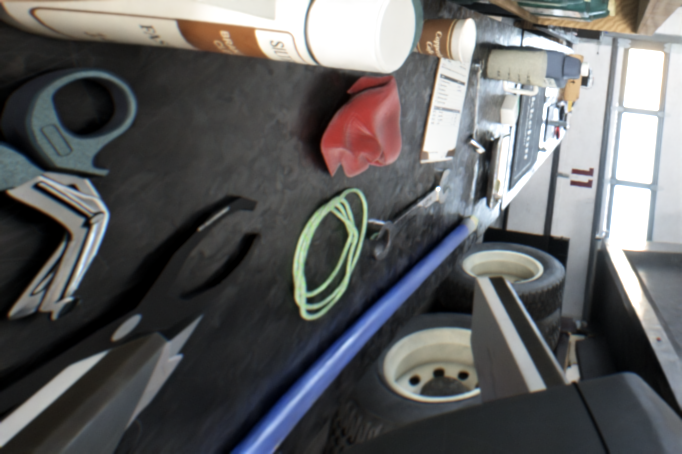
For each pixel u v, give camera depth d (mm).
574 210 6424
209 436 586
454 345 2991
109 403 98
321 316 726
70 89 384
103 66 395
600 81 6538
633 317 3523
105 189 415
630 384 78
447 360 3002
